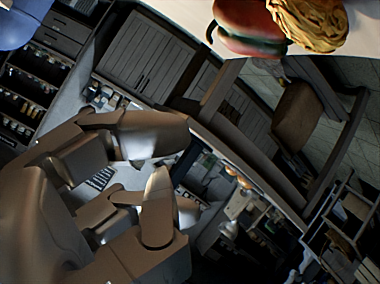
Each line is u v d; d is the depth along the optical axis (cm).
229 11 19.0
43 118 301.6
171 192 12.7
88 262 15.6
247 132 251.2
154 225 11.7
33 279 10.2
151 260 10.5
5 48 185.4
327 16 9.2
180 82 132.0
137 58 236.4
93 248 18.9
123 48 233.8
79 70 300.5
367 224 130.7
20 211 11.3
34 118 315.1
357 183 172.1
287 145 112.7
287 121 102.9
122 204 17.5
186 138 12.5
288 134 107.4
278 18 12.5
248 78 216.0
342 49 14.0
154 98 250.2
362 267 120.4
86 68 298.9
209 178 336.6
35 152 14.2
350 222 180.0
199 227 365.4
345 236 151.3
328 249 183.6
